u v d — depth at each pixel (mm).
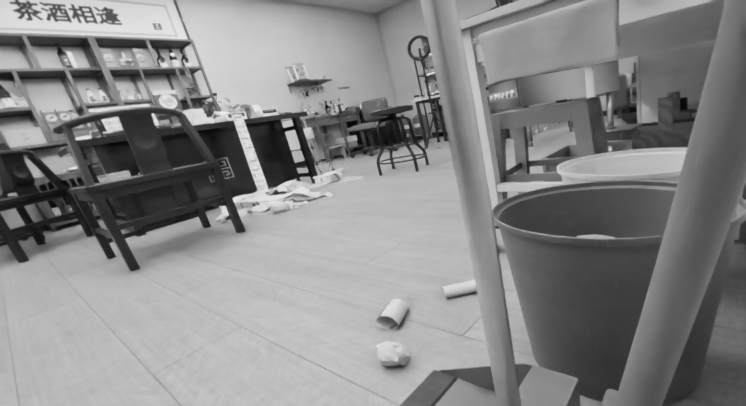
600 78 2841
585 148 1003
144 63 3656
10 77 3067
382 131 6053
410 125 2889
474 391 516
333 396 561
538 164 1361
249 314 894
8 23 3054
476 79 1030
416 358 617
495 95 3321
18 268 1895
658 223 522
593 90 2023
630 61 4401
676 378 421
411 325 721
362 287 935
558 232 602
